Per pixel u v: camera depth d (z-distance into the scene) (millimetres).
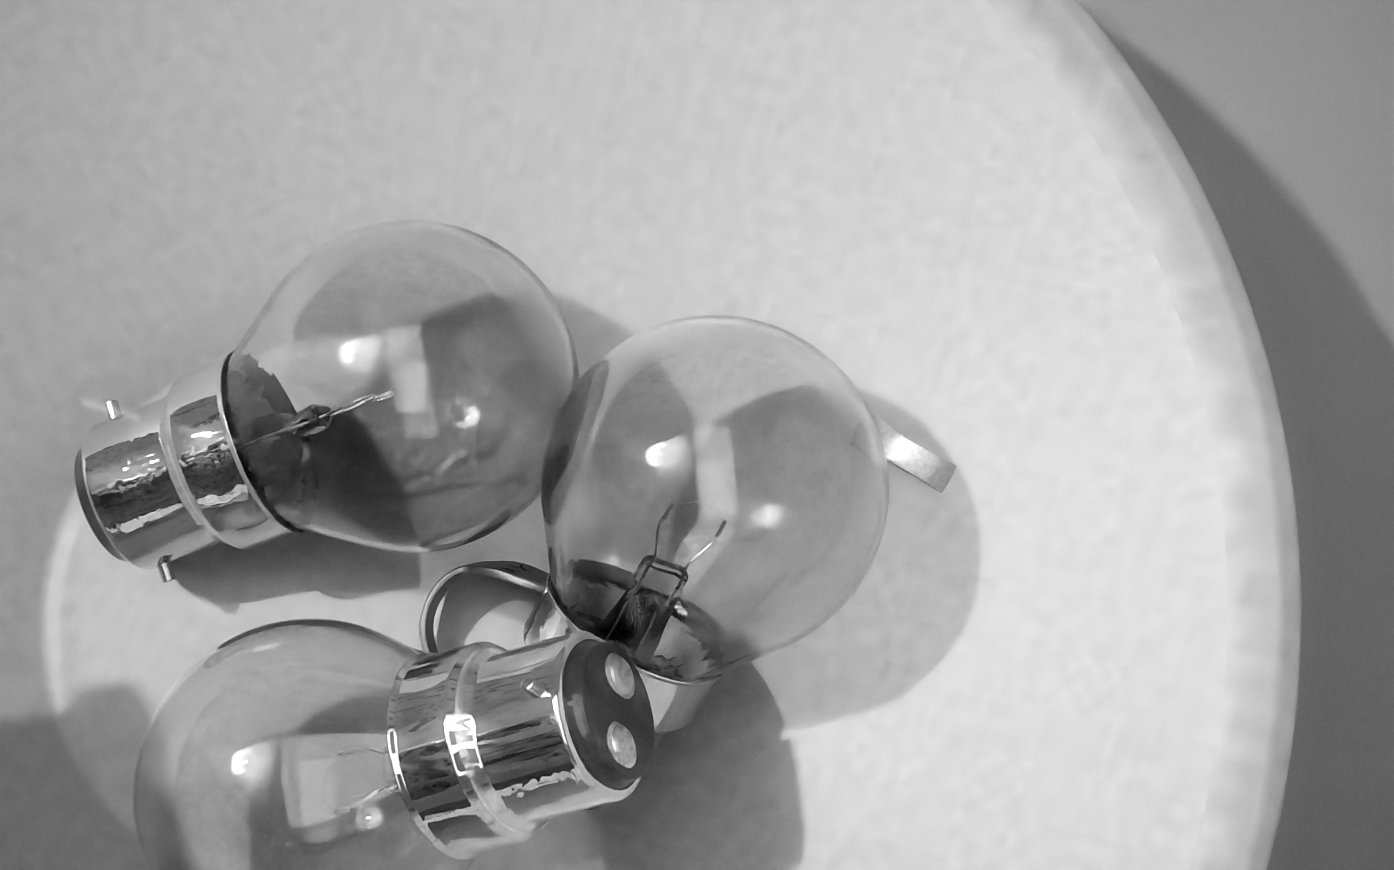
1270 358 390
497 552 375
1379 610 381
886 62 359
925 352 358
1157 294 345
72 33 369
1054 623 344
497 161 375
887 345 360
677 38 367
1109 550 343
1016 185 353
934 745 346
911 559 355
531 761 317
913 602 353
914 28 357
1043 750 340
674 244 371
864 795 348
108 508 354
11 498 372
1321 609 381
